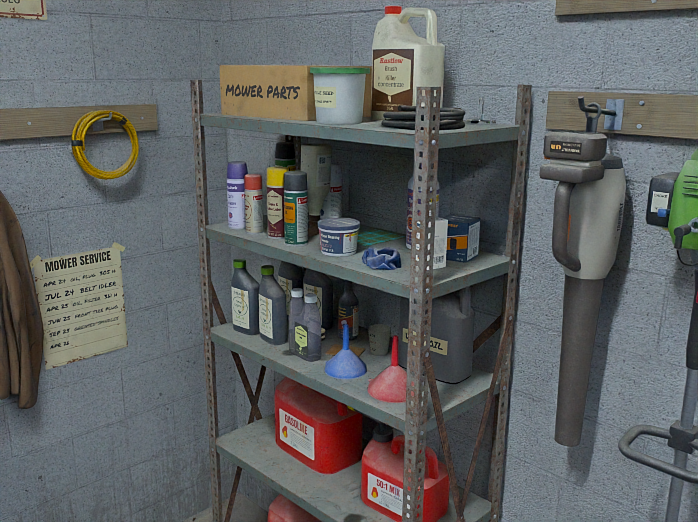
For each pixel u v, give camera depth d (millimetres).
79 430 2491
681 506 1659
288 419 2246
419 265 1552
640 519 1741
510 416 1967
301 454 2227
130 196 2450
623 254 1645
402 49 1767
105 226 2407
